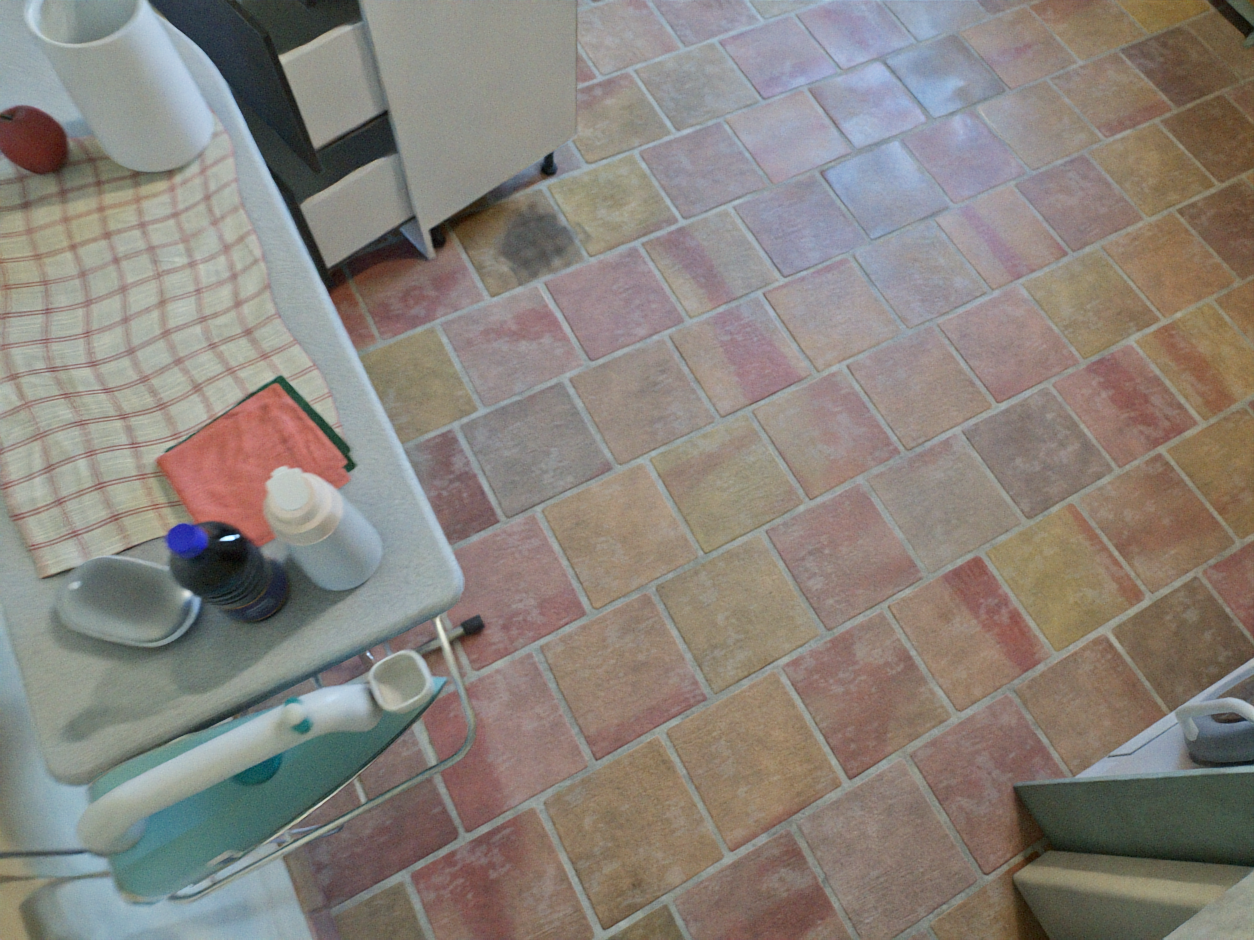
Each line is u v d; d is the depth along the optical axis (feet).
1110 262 6.822
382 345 6.111
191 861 2.091
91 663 2.377
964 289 6.621
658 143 7.016
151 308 2.828
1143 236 6.943
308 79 4.565
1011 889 4.950
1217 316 6.673
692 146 7.021
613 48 7.402
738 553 5.657
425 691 2.161
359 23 4.535
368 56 4.731
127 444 2.632
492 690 5.208
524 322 6.256
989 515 5.878
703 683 5.310
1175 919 3.650
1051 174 7.146
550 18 5.422
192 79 2.951
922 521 5.831
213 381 2.736
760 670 5.364
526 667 5.276
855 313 6.471
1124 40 7.848
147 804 1.883
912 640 5.497
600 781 5.042
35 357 2.729
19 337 2.755
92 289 2.842
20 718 2.751
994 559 5.752
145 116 2.795
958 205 6.956
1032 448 6.106
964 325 6.490
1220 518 5.985
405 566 2.541
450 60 5.087
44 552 2.483
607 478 5.811
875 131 7.215
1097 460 6.100
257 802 2.114
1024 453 6.086
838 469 5.946
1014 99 7.465
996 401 6.245
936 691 5.381
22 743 2.697
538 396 6.024
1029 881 4.764
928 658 5.457
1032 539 5.827
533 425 5.932
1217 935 2.847
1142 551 5.844
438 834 4.878
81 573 2.389
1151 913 3.795
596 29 7.480
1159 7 8.056
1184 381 6.413
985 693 5.392
